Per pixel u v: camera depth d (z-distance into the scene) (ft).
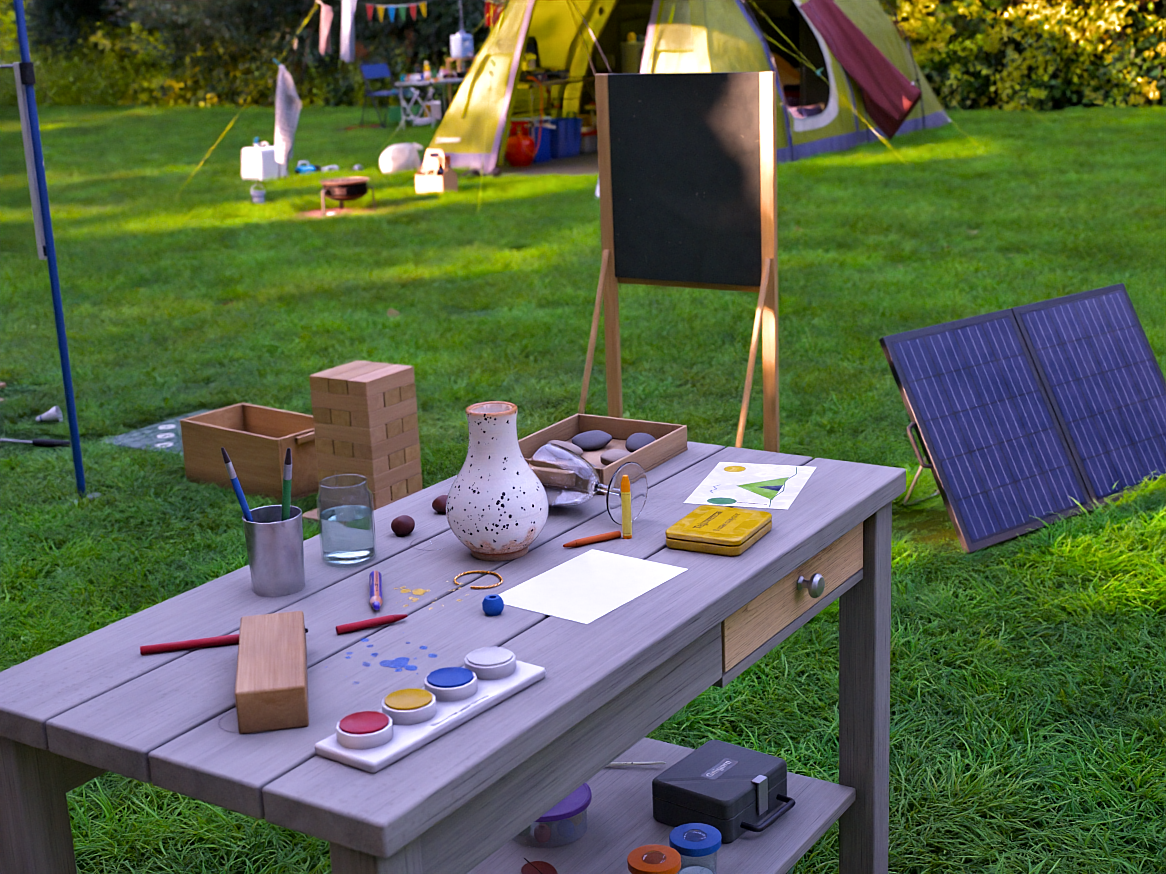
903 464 15.587
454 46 63.102
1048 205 32.835
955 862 8.602
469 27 71.228
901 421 17.247
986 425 13.962
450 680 5.287
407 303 25.540
